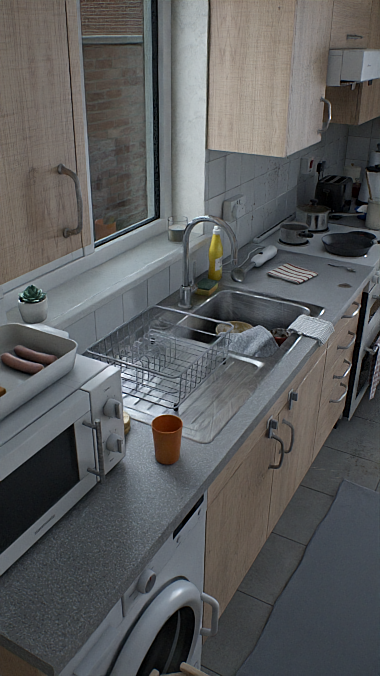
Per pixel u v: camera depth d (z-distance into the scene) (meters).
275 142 2.135
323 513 2.514
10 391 1.102
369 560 2.278
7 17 0.929
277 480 2.110
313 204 3.027
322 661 1.901
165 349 1.750
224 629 2.016
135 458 1.428
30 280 1.833
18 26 0.953
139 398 1.624
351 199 3.621
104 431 1.302
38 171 1.077
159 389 1.568
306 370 2.098
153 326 2.043
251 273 2.506
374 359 2.965
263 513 2.050
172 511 1.271
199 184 2.348
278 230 3.055
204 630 1.584
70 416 1.175
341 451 2.887
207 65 2.140
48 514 1.186
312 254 2.736
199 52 2.127
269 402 1.661
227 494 1.650
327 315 2.146
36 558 1.151
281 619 2.042
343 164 4.019
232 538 1.796
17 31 0.954
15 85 0.980
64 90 1.084
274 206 3.053
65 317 1.727
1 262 1.051
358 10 2.515
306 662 1.898
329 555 2.301
